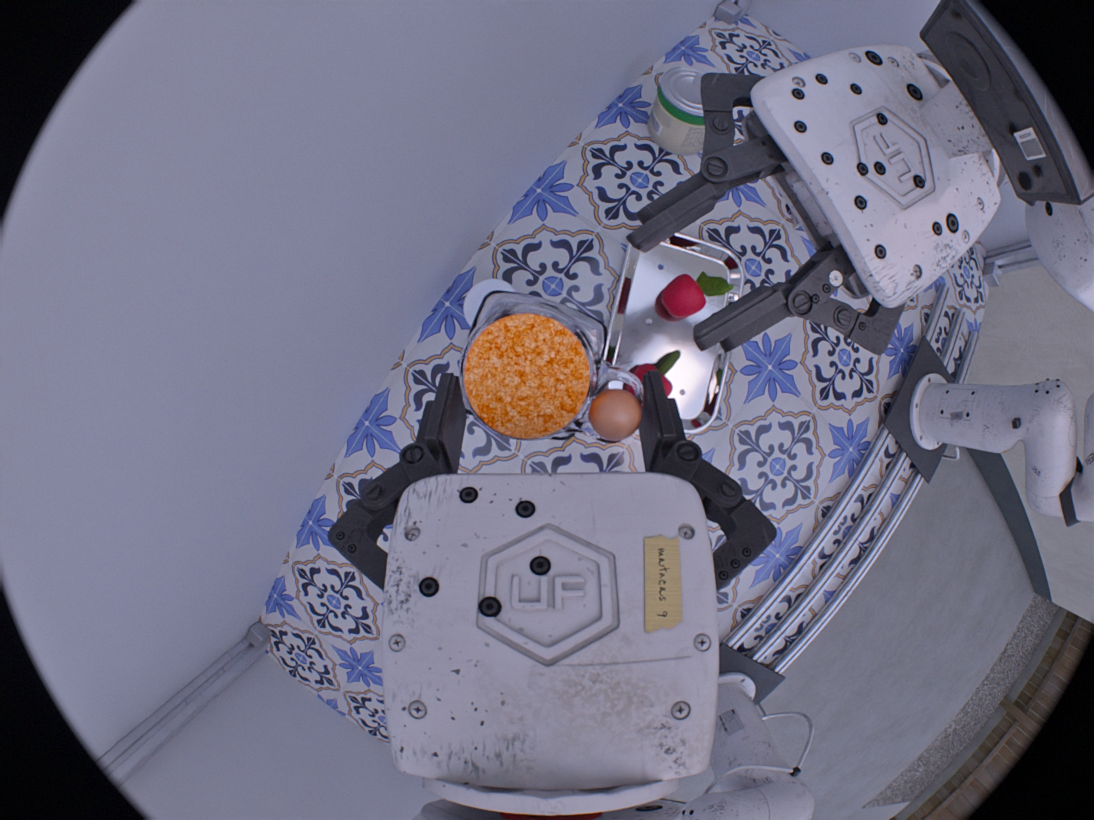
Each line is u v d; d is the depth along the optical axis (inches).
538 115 14.92
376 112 7.90
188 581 11.44
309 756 17.21
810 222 6.00
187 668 13.35
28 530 2.70
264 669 21.32
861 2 10.86
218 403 9.46
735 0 17.46
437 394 6.89
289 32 4.00
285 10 3.47
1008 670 53.17
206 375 8.36
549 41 10.80
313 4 3.83
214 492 11.29
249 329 9.19
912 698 54.22
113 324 4.51
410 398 21.25
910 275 4.27
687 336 20.64
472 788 2.60
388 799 17.79
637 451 21.07
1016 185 2.10
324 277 11.08
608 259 20.57
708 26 19.24
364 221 10.99
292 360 12.20
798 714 16.97
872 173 4.00
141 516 7.49
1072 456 7.07
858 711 54.54
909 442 19.51
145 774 5.81
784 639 21.48
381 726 22.78
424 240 15.21
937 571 52.36
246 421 11.40
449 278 20.15
